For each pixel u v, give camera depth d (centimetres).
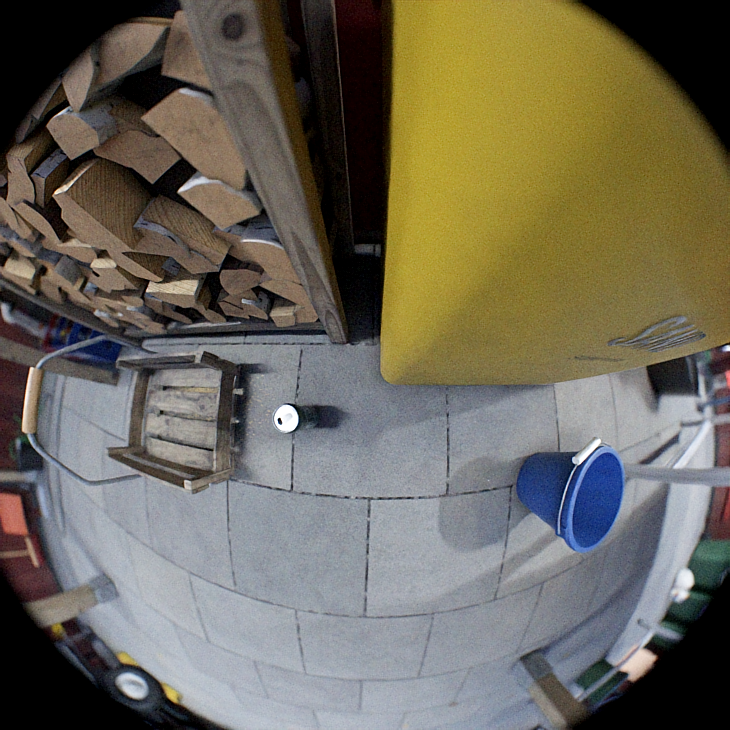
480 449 41.9
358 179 38.3
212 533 35.5
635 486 31.9
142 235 13.0
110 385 47.6
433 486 39.9
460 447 42.3
